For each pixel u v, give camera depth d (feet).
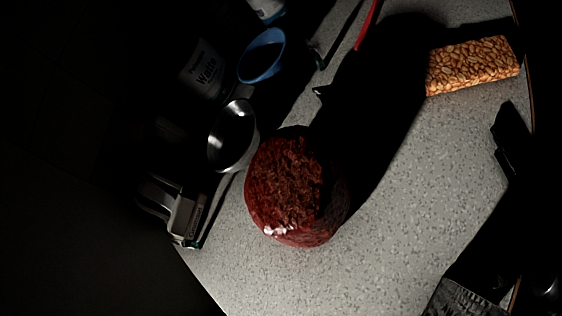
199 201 0.939
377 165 0.613
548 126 1.659
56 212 0.815
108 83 1.001
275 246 0.715
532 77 1.972
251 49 1.053
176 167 1.286
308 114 0.825
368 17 0.782
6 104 0.454
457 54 0.504
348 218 0.612
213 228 0.912
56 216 0.815
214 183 1.006
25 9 0.419
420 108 0.583
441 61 0.533
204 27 1.438
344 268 0.566
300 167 0.524
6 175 0.499
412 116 0.592
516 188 0.341
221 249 0.846
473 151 0.450
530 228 0.284
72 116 0.846
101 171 1.053
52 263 0.769
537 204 1.605
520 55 0.387
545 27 1.739
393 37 0.716
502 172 0.380
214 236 0.893
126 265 1.264
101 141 1.030
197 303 1.880
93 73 0.907
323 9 1.001
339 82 0.793
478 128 0.454
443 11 0.613
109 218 1.143
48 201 0.766
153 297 1.471
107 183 1.096
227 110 0.963
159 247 1.495
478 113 0.463
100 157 1.037
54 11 0.589
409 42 0.669
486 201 0.392
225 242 0.846
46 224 0.750
